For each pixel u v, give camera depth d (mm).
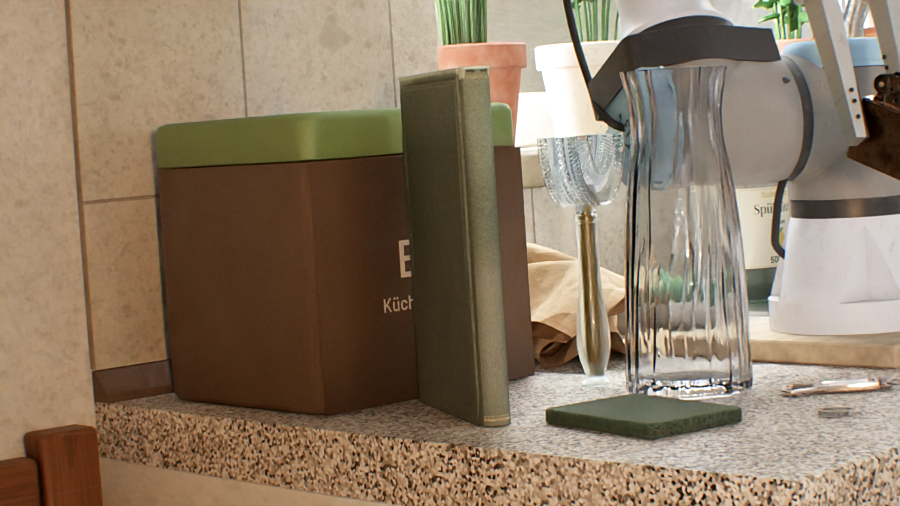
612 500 956
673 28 1275
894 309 1280
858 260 1290
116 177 1312
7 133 1257
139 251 1325
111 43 1308
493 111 1269
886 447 937
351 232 1181
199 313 1253
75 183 1295
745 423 1043
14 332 1261
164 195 1270
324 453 1122
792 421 1038
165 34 1340
